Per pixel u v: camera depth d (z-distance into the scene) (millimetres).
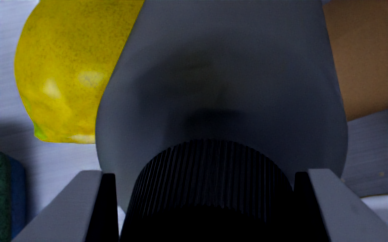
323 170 105
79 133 296
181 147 107
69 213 94
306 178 103
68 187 101
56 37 280
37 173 339
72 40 278
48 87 284
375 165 332
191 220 94
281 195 103
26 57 290
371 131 336
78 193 99
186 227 94
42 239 88
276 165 108
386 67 288
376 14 288
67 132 296
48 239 88
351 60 288
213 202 93
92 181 102
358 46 287
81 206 95
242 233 94
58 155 340
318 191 99
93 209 96
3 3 360
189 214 93
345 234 88
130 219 99
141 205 99
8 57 353
